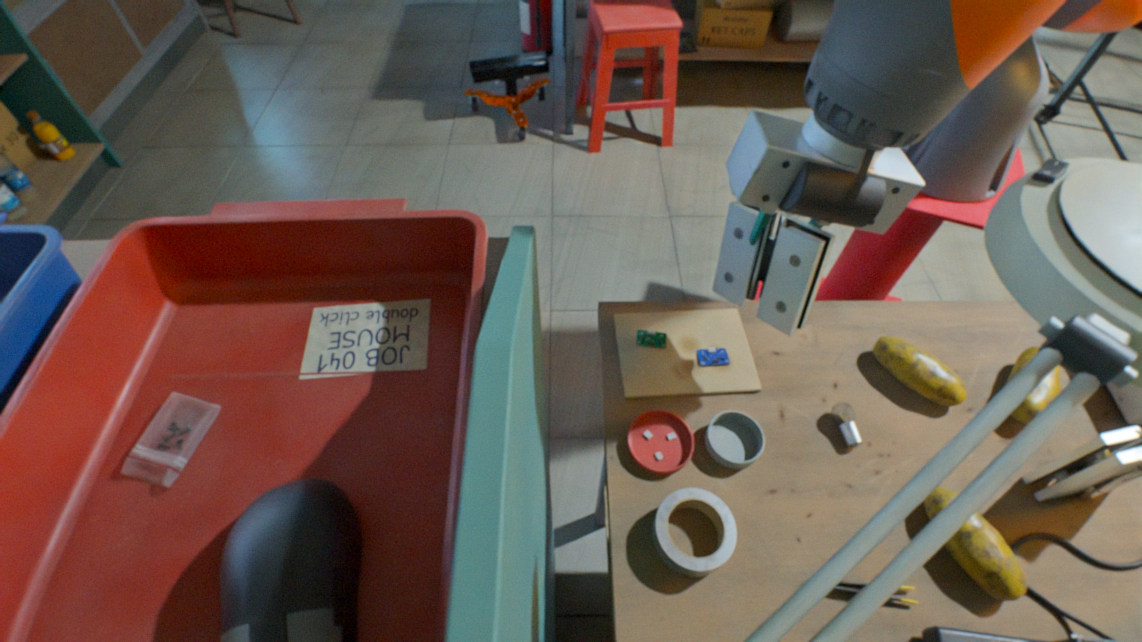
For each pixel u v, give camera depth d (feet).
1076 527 1.630
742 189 1.388
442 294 1.128
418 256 1.113
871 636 1.456
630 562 1.566
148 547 0.825
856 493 1.691
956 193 3.176
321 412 0.966
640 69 7.814
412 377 1.011
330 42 8.233
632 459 1.752
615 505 1.664
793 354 1.997
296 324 1.079
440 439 0.938
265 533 0.732
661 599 1.509
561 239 5.758
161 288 1.088
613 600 1.509
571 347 4.954
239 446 0.925
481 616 0.494
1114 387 1.874
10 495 0.768
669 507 1.581
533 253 1.136
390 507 0.868
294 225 1.042
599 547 3.929
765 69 7.869
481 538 0.535
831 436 1.805
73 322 0.894
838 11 1.145
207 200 6.085
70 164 5.899
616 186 6.272
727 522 1.556
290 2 8.318
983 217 3.141
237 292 1.127
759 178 1.355
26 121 5.868
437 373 1.016
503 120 7.028
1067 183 0.767
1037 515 1.652
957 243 5.803
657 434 1.800
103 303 0.954
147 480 0.885
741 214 1.652
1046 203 0.762
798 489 1.698
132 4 6.943
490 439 0.597
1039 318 0.724
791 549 1.590
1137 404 1.785
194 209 5.996
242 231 1.047
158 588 0.791
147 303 1.050
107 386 0.947
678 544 1.597
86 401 0.905
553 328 5.076
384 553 0.826
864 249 3.949
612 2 5.851
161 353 1.035
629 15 5.672
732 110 7.225
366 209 1.052
